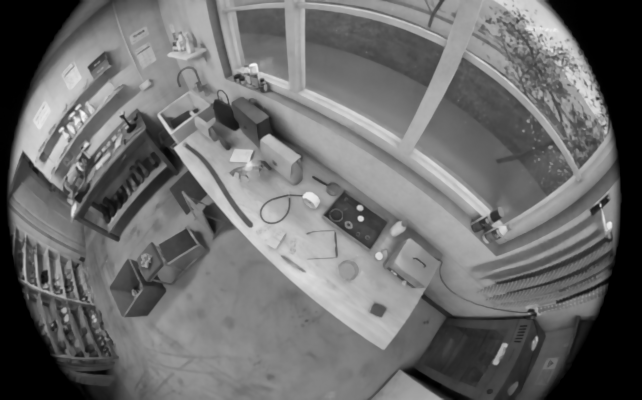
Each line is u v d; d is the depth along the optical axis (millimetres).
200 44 938
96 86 766
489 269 642
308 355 1279
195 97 1475
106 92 941
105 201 1461
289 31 603
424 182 734
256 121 929
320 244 902
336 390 1097
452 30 263
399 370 1111
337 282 820
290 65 770
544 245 316
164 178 2075
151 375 884
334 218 956
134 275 1320
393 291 795
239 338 1318
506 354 411
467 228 637
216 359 1183
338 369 1211
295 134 1090
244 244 1737
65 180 778
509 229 468
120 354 871
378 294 791
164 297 1407
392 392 897
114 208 1533
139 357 964
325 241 909
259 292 1536
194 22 760
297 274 834
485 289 541
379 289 802
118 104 1184
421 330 1348
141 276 1187
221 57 972
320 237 918
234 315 1419
